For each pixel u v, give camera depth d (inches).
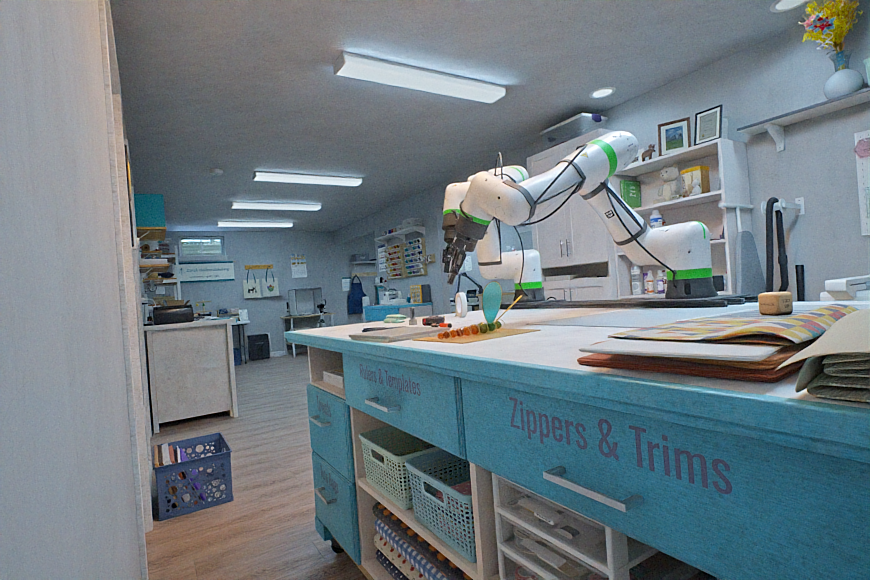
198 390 164.08
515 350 32.79
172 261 279.12
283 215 293.53
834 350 15.05
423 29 97.42
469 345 37.65
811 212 107.72
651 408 20.06
